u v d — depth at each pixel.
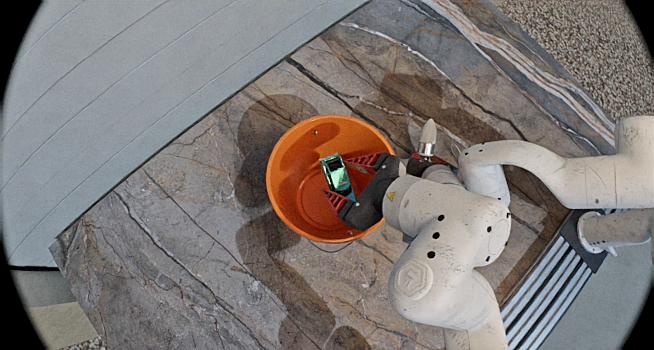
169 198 0.809
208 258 0.774
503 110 0.937
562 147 0.916
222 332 0.728
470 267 0.272
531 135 0.920
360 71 0.945
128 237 0.774
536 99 0.958
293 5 0.828
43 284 0.795
